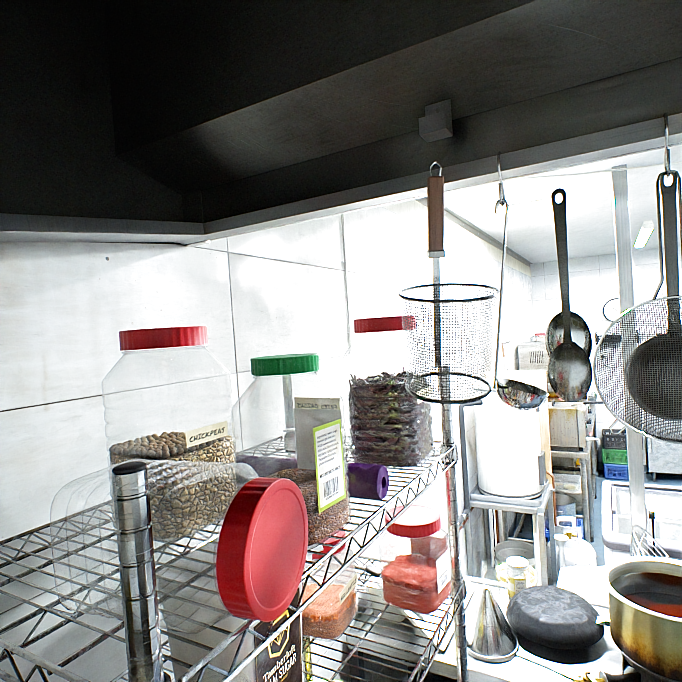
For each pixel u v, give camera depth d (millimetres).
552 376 663
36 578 757
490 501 2797
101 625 847
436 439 2486
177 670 680
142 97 870
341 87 702
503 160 688
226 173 953
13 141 754
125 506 355
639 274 5384
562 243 659
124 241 907
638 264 5384
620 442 5265
